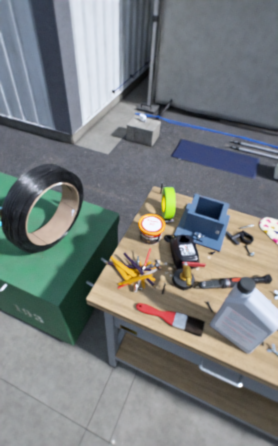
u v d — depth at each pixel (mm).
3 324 1747
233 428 1415
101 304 923
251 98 3177
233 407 1293
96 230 1465
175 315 886
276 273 1019
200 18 2868
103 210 1565
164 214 1137
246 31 2783
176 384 1351
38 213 1538
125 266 1000
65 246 1390
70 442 1364
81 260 1335
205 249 1086
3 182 1708
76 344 1675
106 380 1549
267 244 1109
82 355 1634
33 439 1368
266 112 3210
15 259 1331
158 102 3703
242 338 795
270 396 921
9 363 1597
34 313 1455
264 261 1054
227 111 3387
